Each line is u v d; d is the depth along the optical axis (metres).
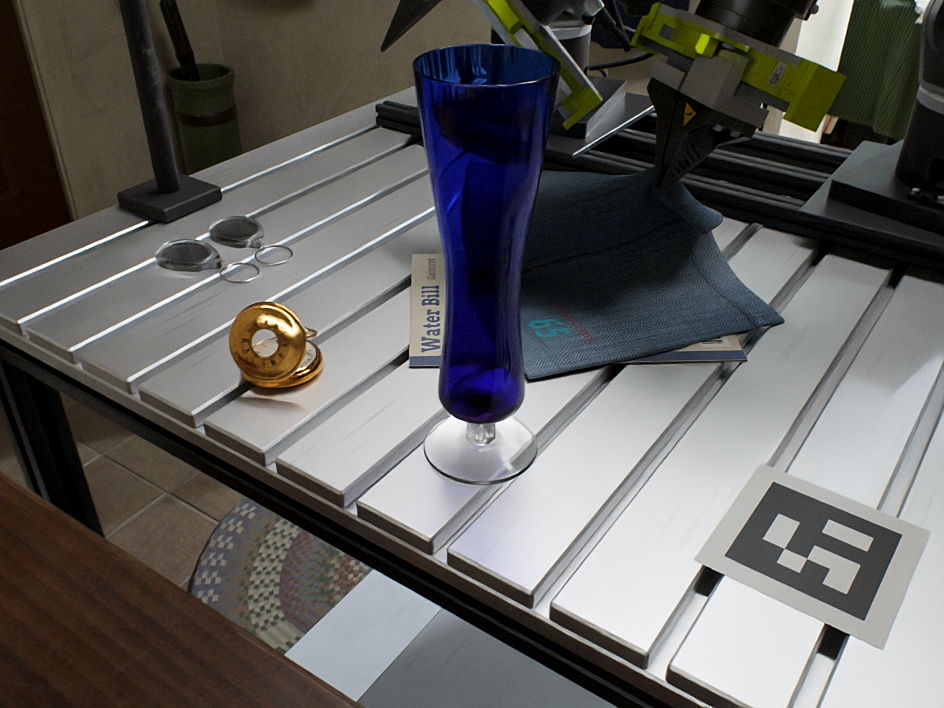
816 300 0.614
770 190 0.767
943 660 0.368
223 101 2.530
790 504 0.444
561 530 0.428
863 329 0.606
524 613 0.405
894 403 0.516
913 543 0.423
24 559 0.406
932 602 0.393
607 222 0.587
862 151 0.779
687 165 0.568
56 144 2.373
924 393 0.524
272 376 0.510
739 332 0.579
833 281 0.637
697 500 0.446
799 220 0.697
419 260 0.654
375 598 1.243
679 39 0.539
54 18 2.240
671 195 0.584
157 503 1.727
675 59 0.576
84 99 2.399
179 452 0.554
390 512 0.437
